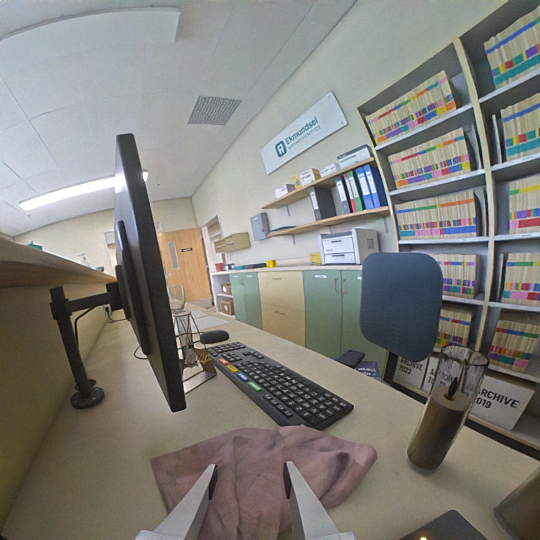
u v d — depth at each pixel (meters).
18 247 0.218
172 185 4.147
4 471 0.232
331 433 0.226
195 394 0.446
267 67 0.869
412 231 0.558
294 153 1.519
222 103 1.575
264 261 2.851
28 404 0.361
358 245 0.976
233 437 0.271
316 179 1.271
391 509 0.075
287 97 1.132
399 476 0.099
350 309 1.167
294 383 0.352
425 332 0.307
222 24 0.499
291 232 1.963
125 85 1.248
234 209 3.231
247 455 0.251
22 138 1.633
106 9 0.384
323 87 0.702
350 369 0.346
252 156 2.231
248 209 2.836
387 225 0.872
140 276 0.241
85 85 1.145
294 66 0.750
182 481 0.238
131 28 0.550
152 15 0.446
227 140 2.442
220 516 0.164
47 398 0.446
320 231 1.660
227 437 0.295
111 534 0.174
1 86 0.796
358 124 0.662
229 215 3.464
